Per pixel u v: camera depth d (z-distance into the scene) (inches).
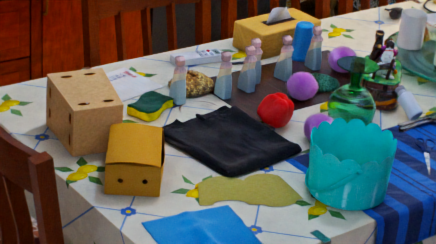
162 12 159.82
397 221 82.51
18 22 140.87
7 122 90.86
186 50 109.35
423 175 88.47
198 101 98.16
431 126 97.46
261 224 79.15
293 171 87.23
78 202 81.20
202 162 87.30
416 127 96.98
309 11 186.86
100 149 87.08
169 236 76.44
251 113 96.67
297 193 83.78
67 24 146.09
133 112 93.78
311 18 112.97
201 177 84.97
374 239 81.78
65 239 84.40
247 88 100.51
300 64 108.42
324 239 77.86
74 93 86.39
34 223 130.05
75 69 150.25
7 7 138.98
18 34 141.66
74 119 84.45
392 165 89.66
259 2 171.99
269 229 78.59
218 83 98.90
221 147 89.12
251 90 100.79
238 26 109.87
